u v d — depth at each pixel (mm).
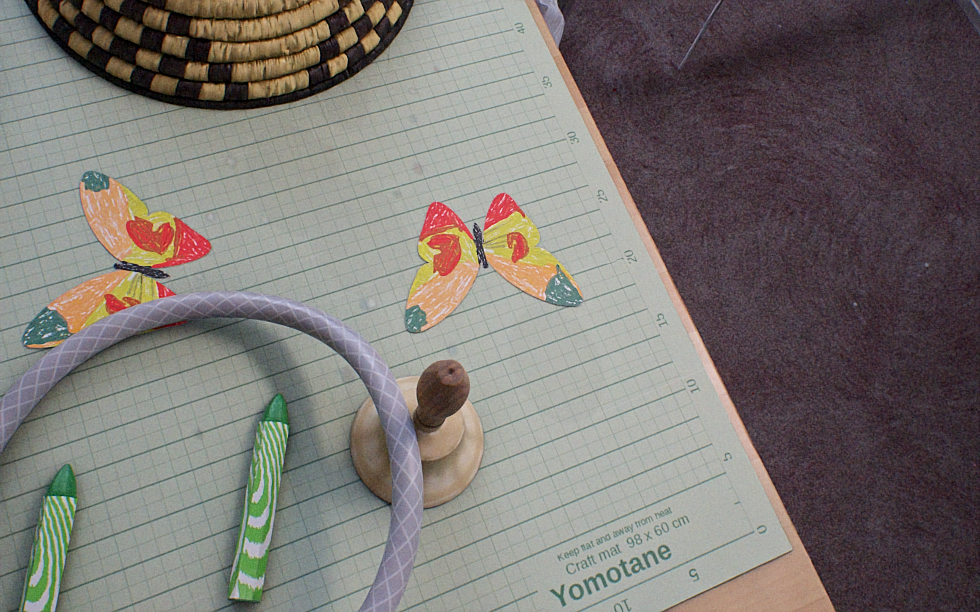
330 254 608
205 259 592
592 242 646
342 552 540
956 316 1574
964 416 1505
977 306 1589
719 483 597
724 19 1729
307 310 550
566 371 607
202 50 604
